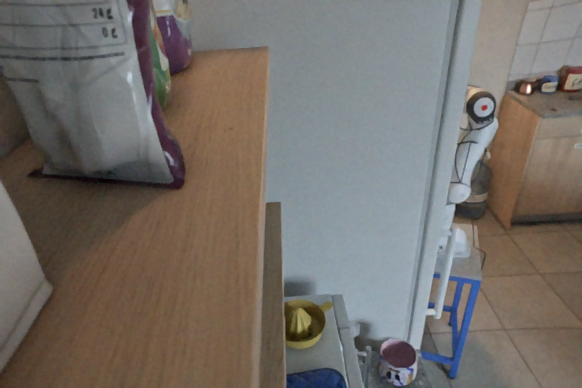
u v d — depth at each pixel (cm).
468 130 161.0
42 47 26.8
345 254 107.3
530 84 280.3
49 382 17.8
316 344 90.4
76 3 25.3
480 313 240.2
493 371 208.6
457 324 218.3
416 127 88.6
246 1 75.4
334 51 80.2
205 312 20.6
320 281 112.3
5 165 37.1
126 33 26.3
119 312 21.0
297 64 81.4
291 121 87.7
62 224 28.3
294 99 85.2
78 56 26.4
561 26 273.4
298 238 104.4
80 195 31.5
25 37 26.9
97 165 30.7
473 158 161.8
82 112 28.5
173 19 56.1
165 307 21.1
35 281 20.9
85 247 25.9
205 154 36.3
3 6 26.2
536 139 265.9
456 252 182.1
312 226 102.4
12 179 34.7
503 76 290.2
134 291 22.2
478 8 76.4
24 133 42.5
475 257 179.8
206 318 20.2
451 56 81.3
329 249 106.4
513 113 286.7
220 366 17.9
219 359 18.2
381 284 113.0
